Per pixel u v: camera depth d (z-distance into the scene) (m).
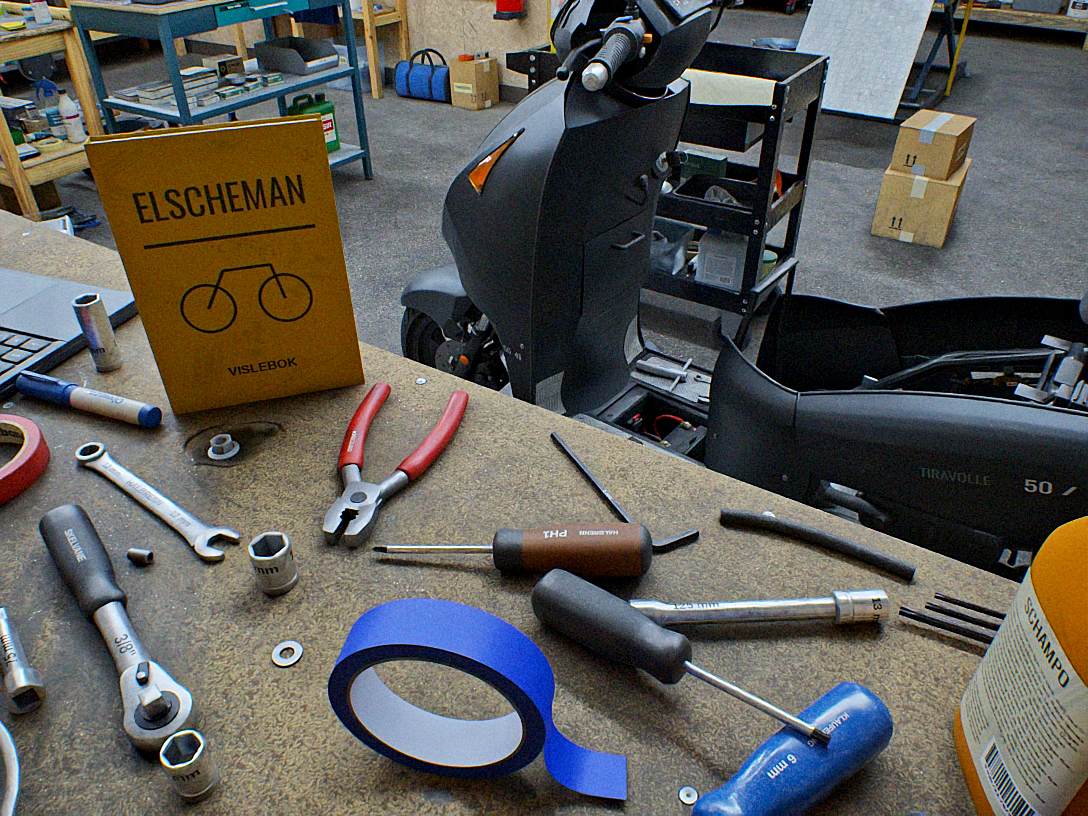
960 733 0.374
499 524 0.513
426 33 4.818
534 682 0.332
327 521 0.499
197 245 0.545
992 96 4.861
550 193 1.296
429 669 0.423
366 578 0.476
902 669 0.419
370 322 2.595
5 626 0.432
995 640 0.352
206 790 0.363
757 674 0.419
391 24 4.925
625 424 1.706
